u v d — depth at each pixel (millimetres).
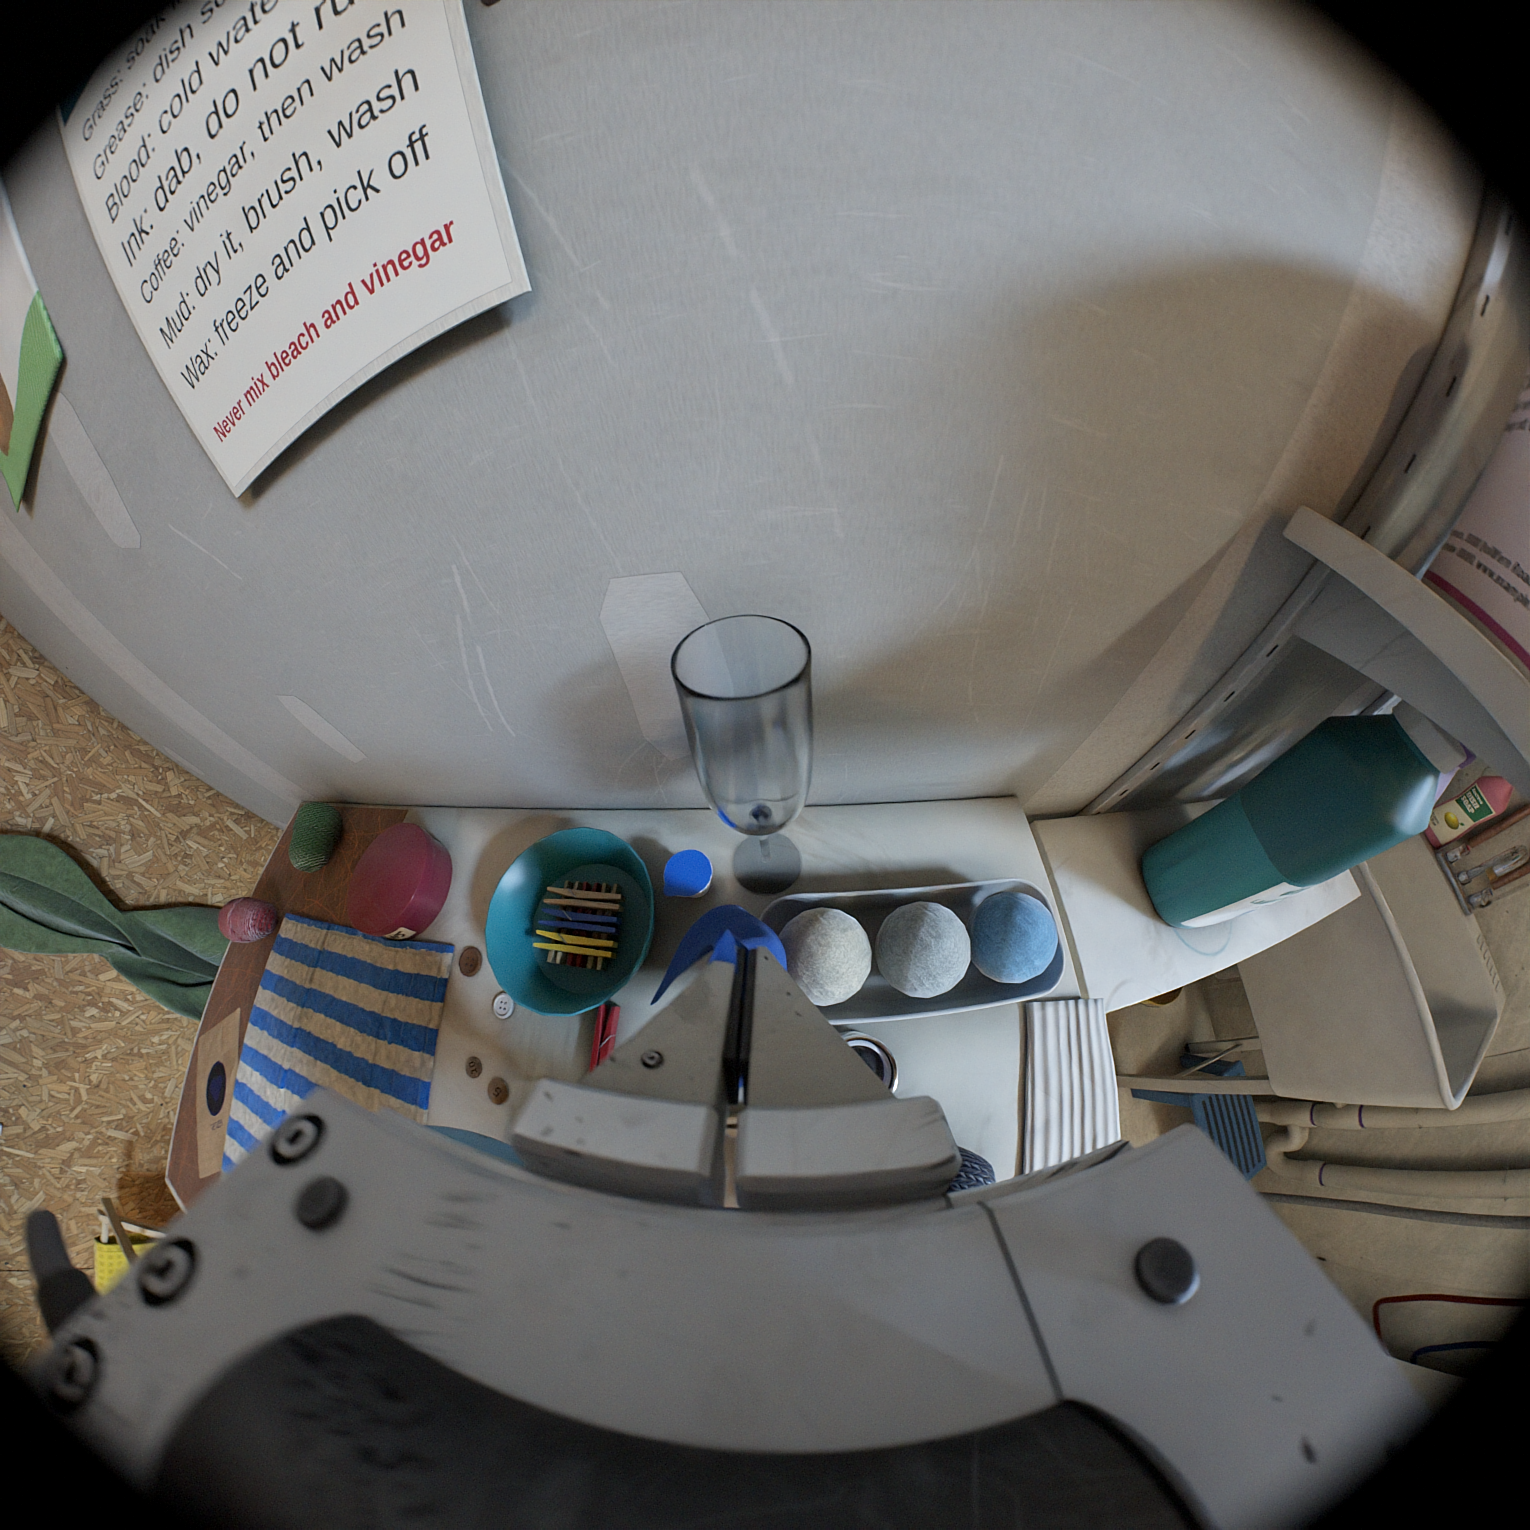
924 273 57
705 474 121
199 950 315
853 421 101
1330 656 116
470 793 343
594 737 260
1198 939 216
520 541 139
